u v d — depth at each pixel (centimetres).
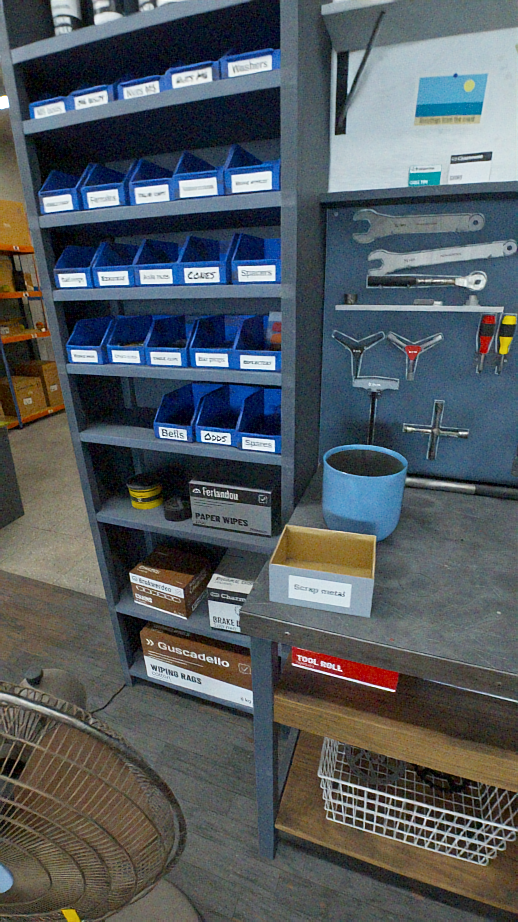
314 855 101.6
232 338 107.8
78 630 172.8
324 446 114.4
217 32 70.8
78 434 109.1
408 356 97.0
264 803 91.3
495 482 102.9
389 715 72.2
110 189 82.5
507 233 83.0
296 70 64.1
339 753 109.1
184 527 111.6
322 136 82.5
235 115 77.5
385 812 95.6
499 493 97.2
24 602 188.5
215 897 94.3
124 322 102.8
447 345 94.8
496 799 97.3
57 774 43.9
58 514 261.8
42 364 446.5
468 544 81.5
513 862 85.7
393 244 90.6
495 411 96.7
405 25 72.0
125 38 71.6
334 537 73.8
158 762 123.6
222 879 97.4
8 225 386.5
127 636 140.9
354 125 85.8
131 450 135.7
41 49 75.2
